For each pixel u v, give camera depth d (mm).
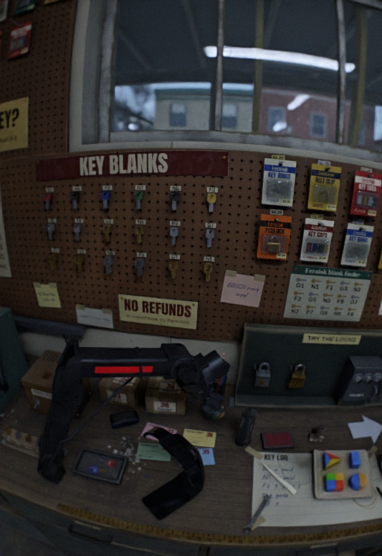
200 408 960
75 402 549
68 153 800
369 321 899
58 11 609
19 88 722
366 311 891
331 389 959
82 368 545
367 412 898
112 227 877
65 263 944
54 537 748
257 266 874
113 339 1065
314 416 909
